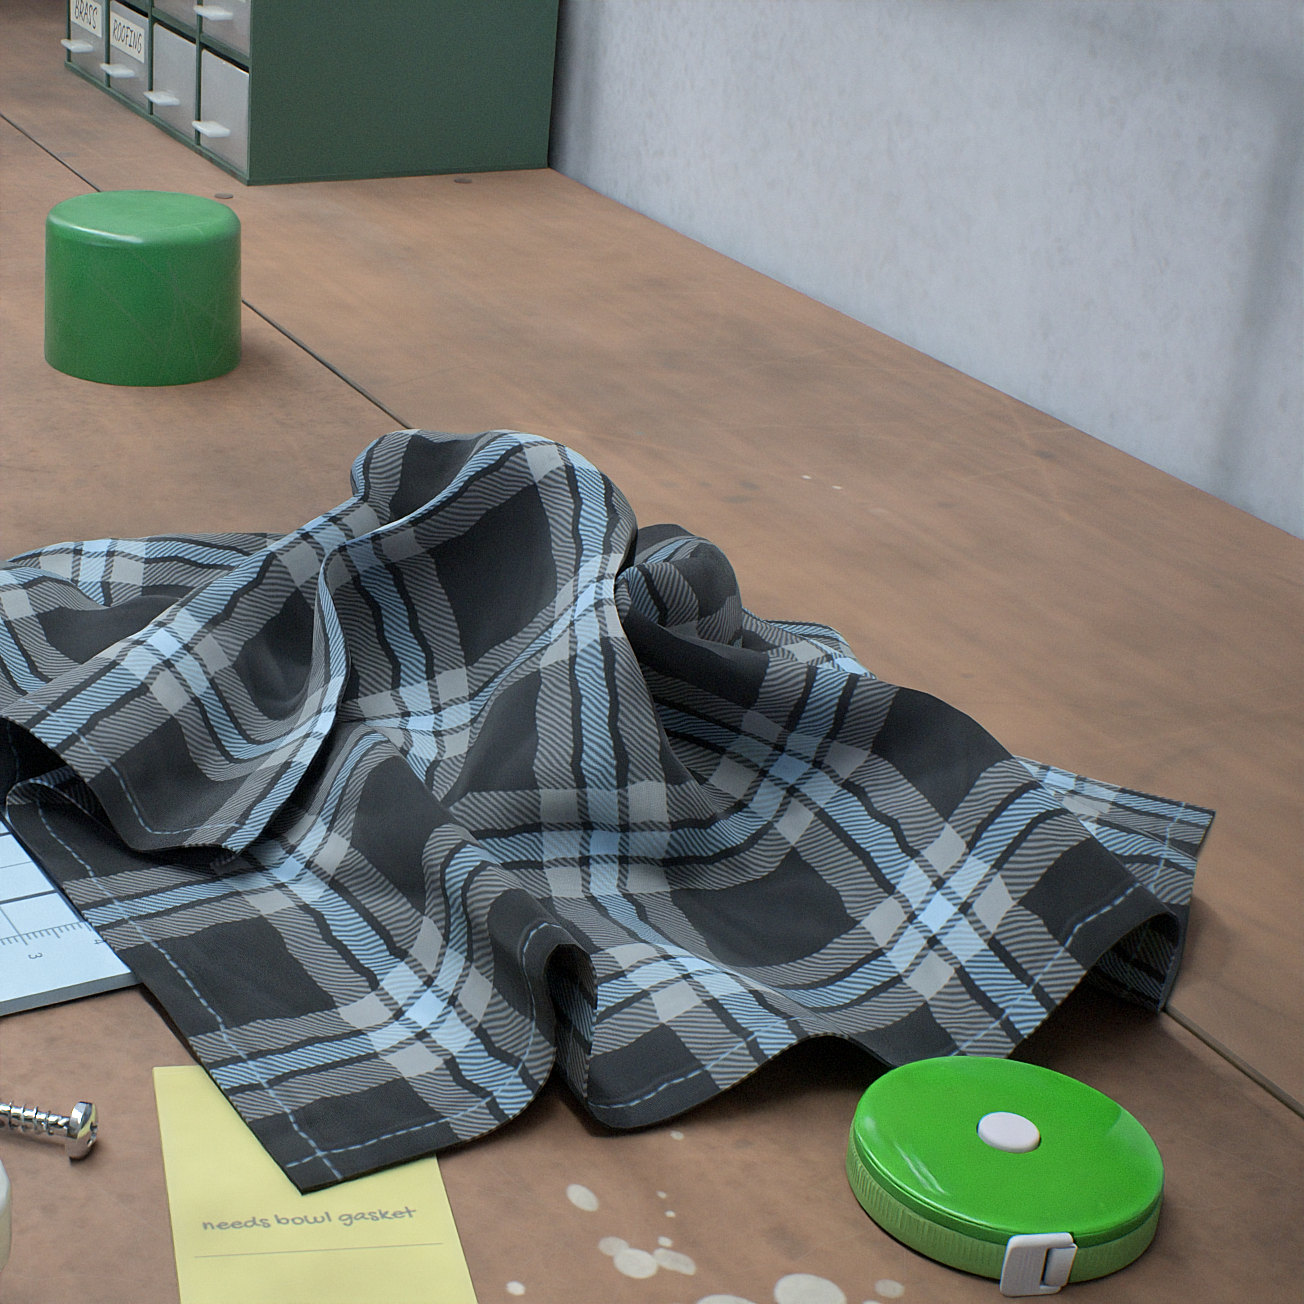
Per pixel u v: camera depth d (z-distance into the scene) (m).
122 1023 0.435
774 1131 0.413
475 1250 0.381
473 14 1.022
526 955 0.401
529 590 0.524
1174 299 0.733
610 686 0.479
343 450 0.719
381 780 0.456
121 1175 0.394
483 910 0.414
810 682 0.477
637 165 1.017
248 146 1.008
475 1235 0.384
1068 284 0.776
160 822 0.486
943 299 0.837
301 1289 0.368
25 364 0.782
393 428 0.739
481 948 0.421
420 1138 0.403
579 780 0.476
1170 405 0.740
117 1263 0.374
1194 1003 0.456
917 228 0.845
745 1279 0.377
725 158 0.953
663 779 0.475
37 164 1.034
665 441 0.737
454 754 0.515
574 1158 0.404
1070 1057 0.437
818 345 0.836
